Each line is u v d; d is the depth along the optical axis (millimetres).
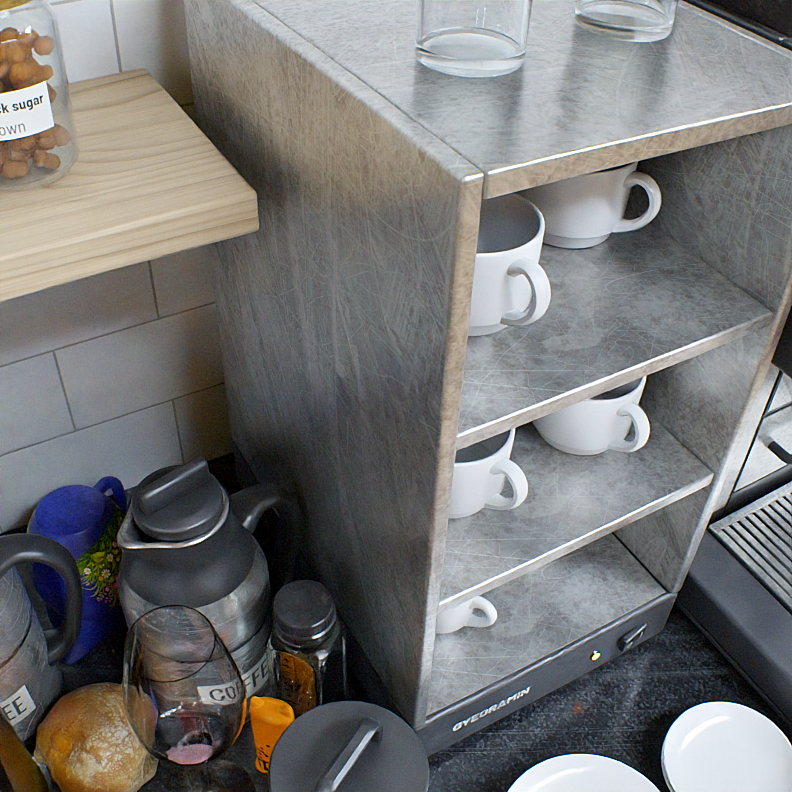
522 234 551
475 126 404
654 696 775
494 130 402
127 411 880
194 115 730
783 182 532
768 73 474
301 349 617
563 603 758
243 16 524
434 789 708
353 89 432
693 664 800
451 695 690
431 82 441
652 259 612
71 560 673
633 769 696
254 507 679
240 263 684
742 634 760
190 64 646
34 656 687
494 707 717
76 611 696
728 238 587
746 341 601
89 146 577
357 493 607
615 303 572
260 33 509
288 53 483
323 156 484
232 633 656
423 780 556
